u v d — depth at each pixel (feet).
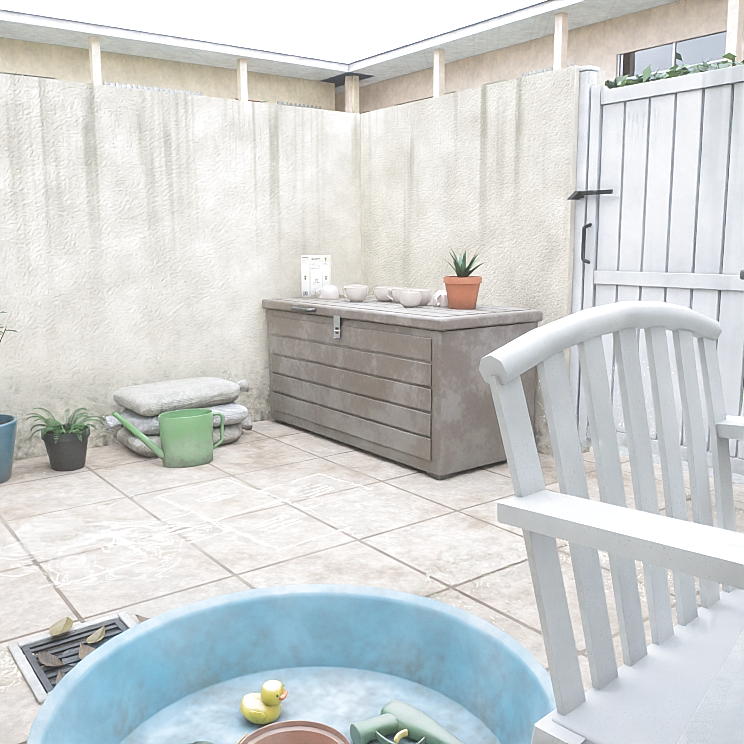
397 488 8.947
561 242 9.712
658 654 2.707
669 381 2.964
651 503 2.801
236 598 5.046
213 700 4.774
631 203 9.007
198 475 9.476
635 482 2.761
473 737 4.400
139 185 10.687
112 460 10.152
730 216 8.078
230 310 11.780
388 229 12.449
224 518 8.004
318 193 12.452
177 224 11.093
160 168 10.834
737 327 8.146
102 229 10.461
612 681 2.544
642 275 8.963
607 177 9.230
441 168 11.313
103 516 8.063
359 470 9.654
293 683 4.956
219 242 11.523
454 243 11.262
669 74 15.367
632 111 8.867
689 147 8.360
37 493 8.823
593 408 2.592
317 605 5.138
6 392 9.991
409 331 9.275
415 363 9.228
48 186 9.972
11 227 9.769
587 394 2.601
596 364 2.626
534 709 4.042
